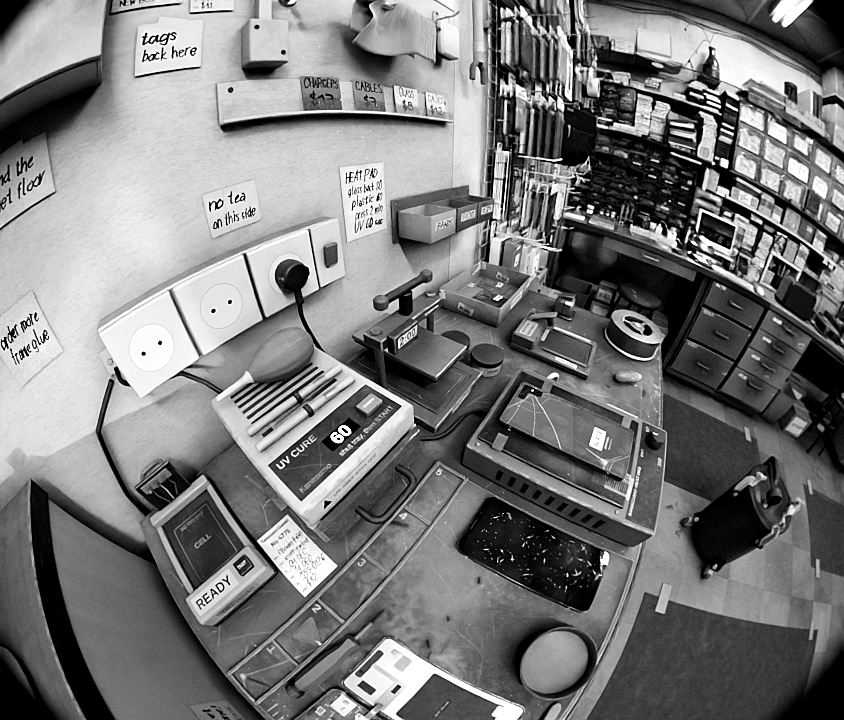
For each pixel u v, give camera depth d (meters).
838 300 0.584
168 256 0.221
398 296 0.347
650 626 0.493
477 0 0.307
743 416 1.137
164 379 0.229
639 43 0.775
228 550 0.227
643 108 1.056
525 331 0.497
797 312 0.718
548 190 0.830
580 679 0.120
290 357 0.286
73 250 0.129
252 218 0.285
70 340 0.148
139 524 0.242
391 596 0.216
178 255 0.230
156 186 0.180
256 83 0.201
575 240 2.019
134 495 0.236
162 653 0.108
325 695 0.123
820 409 0.805
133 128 0.130
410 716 0.114
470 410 0.387
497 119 0.568
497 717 0.108
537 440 0.296
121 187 0.149
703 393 1.340
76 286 0.143
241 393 0.291
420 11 0.285
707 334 1.183
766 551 0.480
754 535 0.409
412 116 0.388
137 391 0.204
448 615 0.200
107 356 0.188
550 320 0.501
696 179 1.180
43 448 0.122
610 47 0.913
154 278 0.216
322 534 0.228
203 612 0.150
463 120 0.515
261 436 0.248
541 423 0.310
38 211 0.082
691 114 0.950
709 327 1.160
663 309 1.797
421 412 0.384
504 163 0.632
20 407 0.097
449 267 0.712
